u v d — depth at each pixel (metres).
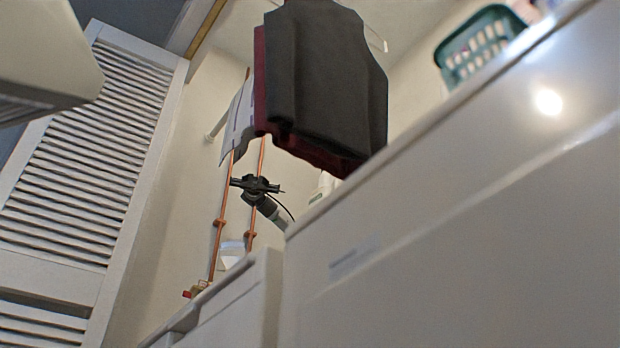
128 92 1.628
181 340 0.981
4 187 1.227
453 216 0.413
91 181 1.362
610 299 0.278
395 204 0.547
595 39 0.402
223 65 2.255
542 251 0.327
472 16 0.612
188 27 1.773
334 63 1.146
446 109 0.533
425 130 0.554
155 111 1.628
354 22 1.329
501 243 0.359
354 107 1.091
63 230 1.245
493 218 0.375
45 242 1.214
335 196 0.669
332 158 1.037
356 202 0.620
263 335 0.711
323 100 1.037
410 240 0.449
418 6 2.099
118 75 1.649
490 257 0.362
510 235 0.355
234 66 2.301
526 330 0.314
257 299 0.755
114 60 1.745
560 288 0.306
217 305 0.884
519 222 0.353
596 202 0.309
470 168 0.467
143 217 1.539
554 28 0.446
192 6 1.710
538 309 0.313
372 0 2.085
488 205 0.384
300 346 0.535
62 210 1.272
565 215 0.324
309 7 1.224
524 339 0.313
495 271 0.354
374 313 0.450
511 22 0.603
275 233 1.894
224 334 0.809
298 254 0.698
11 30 0.620
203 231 1.697
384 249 0.531
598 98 0.377
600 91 0.378
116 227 1.325
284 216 1.534
